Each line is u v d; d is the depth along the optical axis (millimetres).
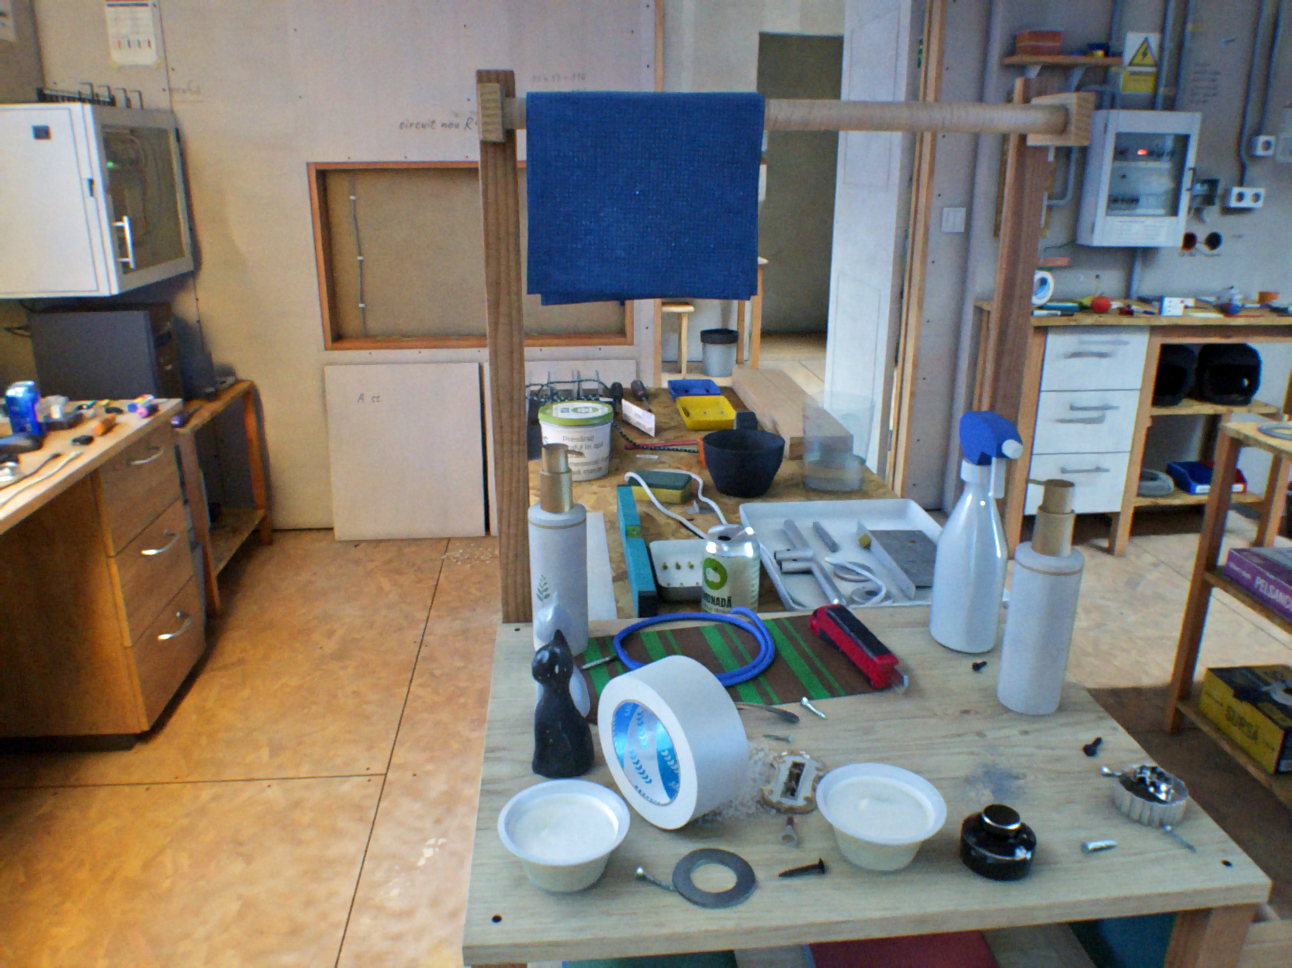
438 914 1767
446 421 3480
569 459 1631
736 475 1537
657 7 3147
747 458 1520
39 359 2678
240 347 3379
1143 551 3419
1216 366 3468
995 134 3278
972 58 3287
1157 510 3799
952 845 681
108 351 2689
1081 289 3481
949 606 944
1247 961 676
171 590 2399
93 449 2003
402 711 2429
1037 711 839
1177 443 3713
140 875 1851
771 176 7322
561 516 896
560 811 670
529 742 805
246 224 3250
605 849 620
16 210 2509
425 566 3295
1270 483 3378
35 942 1679
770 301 7628
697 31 5938
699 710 664
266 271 3305
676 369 6373
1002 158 3299
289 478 3546
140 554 2225
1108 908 632
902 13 3455
